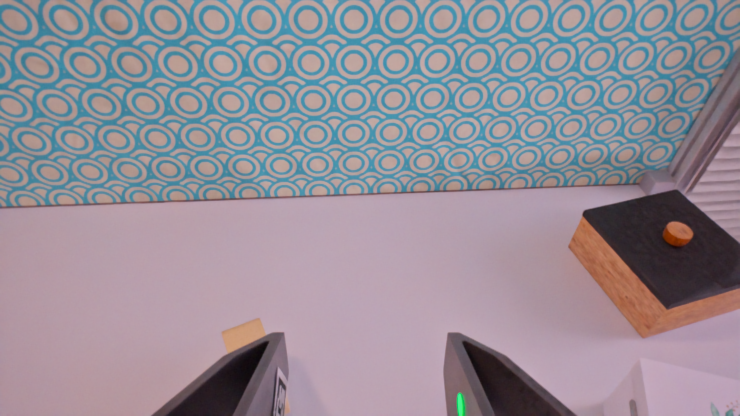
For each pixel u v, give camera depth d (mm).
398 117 743
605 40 685
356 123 744
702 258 654
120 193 797
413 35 653
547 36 673
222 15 611
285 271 720
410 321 664
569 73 717
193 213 802
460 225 803
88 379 588
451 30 653
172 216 795
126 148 737
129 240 754
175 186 797
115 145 731
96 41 619
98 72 648
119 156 746
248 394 87
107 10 594
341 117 733
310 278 712
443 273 727
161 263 723
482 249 765
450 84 711
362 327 654
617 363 628
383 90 708
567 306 691
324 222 797
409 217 813
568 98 748
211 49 641
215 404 102
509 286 714
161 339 631
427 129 764
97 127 707
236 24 621
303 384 593
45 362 603
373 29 642
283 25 627
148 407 566
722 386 492
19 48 617
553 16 653
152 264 721
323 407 573
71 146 725
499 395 107
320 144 765
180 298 678
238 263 728
